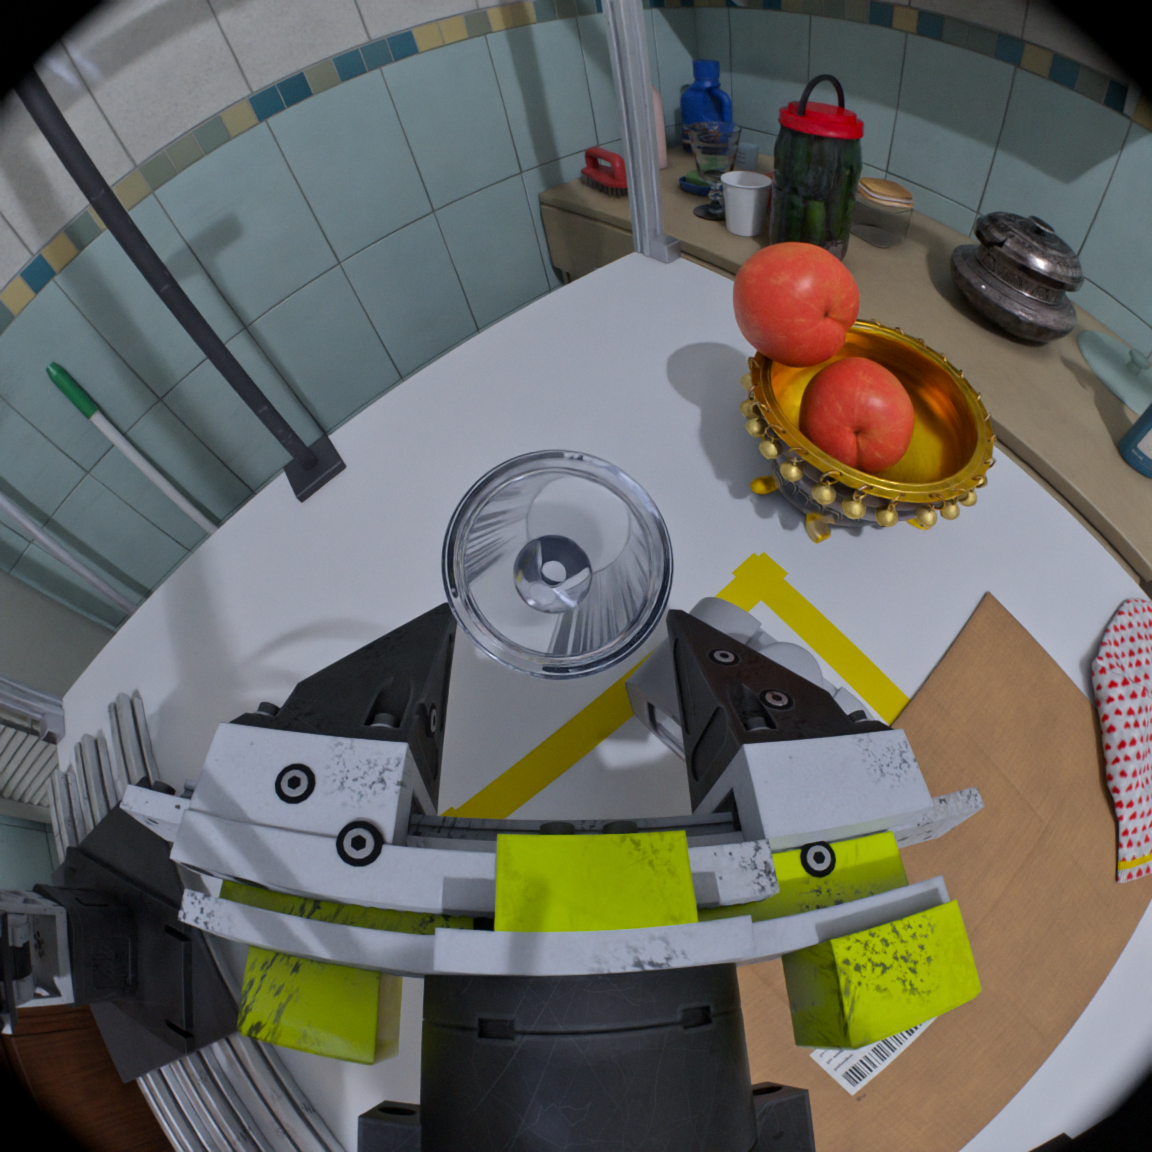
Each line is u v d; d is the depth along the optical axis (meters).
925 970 0.055
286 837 0.069
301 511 0.450
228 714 0.364
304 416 0.889
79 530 0.659
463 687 0.344
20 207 0.272
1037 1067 0.139
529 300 1.038
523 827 0.092
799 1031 0.061
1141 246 0.332
